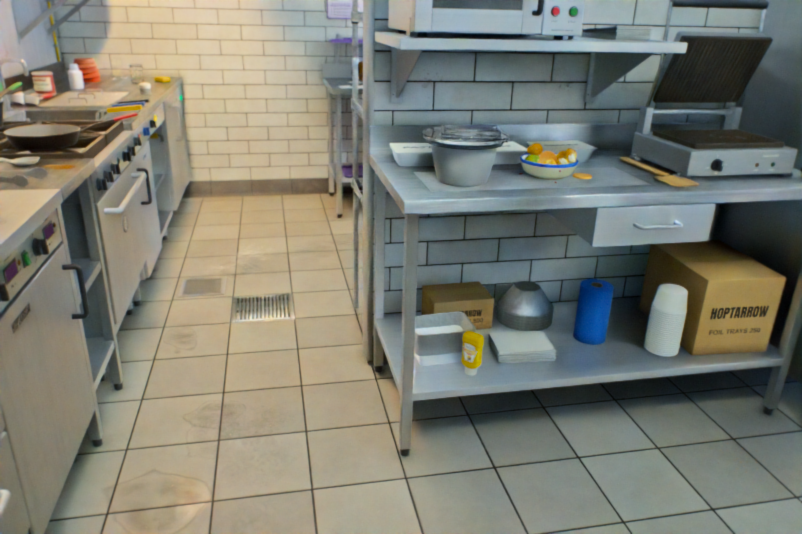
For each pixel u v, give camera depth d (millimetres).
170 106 4037
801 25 2267
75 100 3350
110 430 2245
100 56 4464
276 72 4736
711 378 2668
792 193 2037
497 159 2219
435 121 2378
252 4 4533
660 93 2261
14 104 3219
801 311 2262
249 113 4809
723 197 1990
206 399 2435
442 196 1838
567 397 2509
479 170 1909
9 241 1444
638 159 2350
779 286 2271
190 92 4670
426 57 2284
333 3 4622
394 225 2502
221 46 4595
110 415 2326
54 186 1834
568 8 1867
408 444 2136
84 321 2390
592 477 2083
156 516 1876
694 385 2614
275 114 4849
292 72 4759
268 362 2698
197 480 2022
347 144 5045
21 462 1487
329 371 2644
